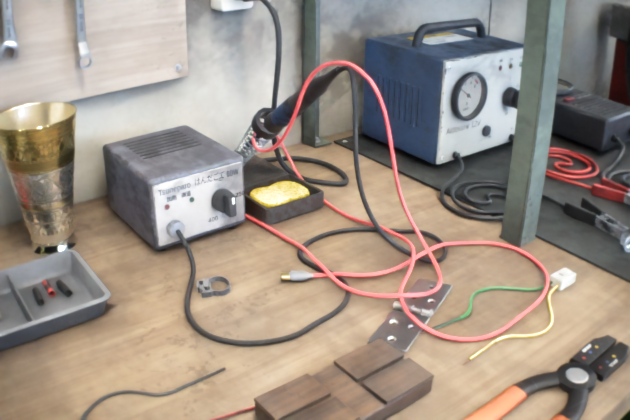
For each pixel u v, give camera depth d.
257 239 0.712
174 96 0.825
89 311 0.565
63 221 0.669
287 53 0.906
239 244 0.702
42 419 0.457
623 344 0.529
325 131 1.000
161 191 0.649
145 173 0.653
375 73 0.911
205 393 0.494
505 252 0.689
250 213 0.763
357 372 0.489
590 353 0.521
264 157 0.919
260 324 0.576
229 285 0.620
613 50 1.462
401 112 0.890
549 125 0.650
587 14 1.339
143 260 0.669
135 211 0.689
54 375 0.503
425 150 0.874
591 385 0.485
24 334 0.531
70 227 0.684
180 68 0.790
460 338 0.551
